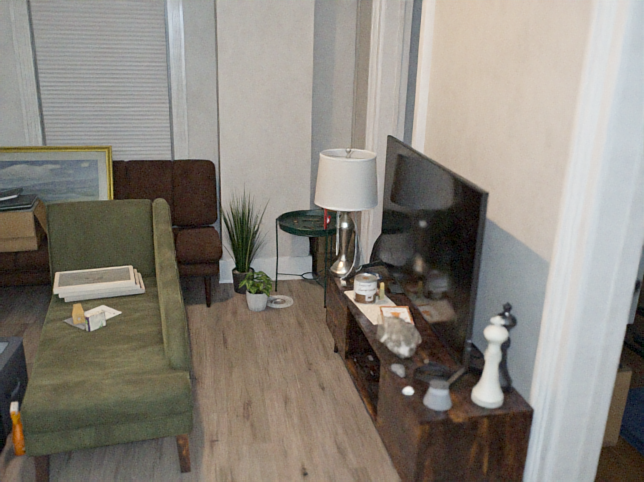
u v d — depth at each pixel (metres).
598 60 1.779
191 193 4.177
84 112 4.161
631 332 3.802
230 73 3.951
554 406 2.092
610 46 1.745
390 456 2.382
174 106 4.242
